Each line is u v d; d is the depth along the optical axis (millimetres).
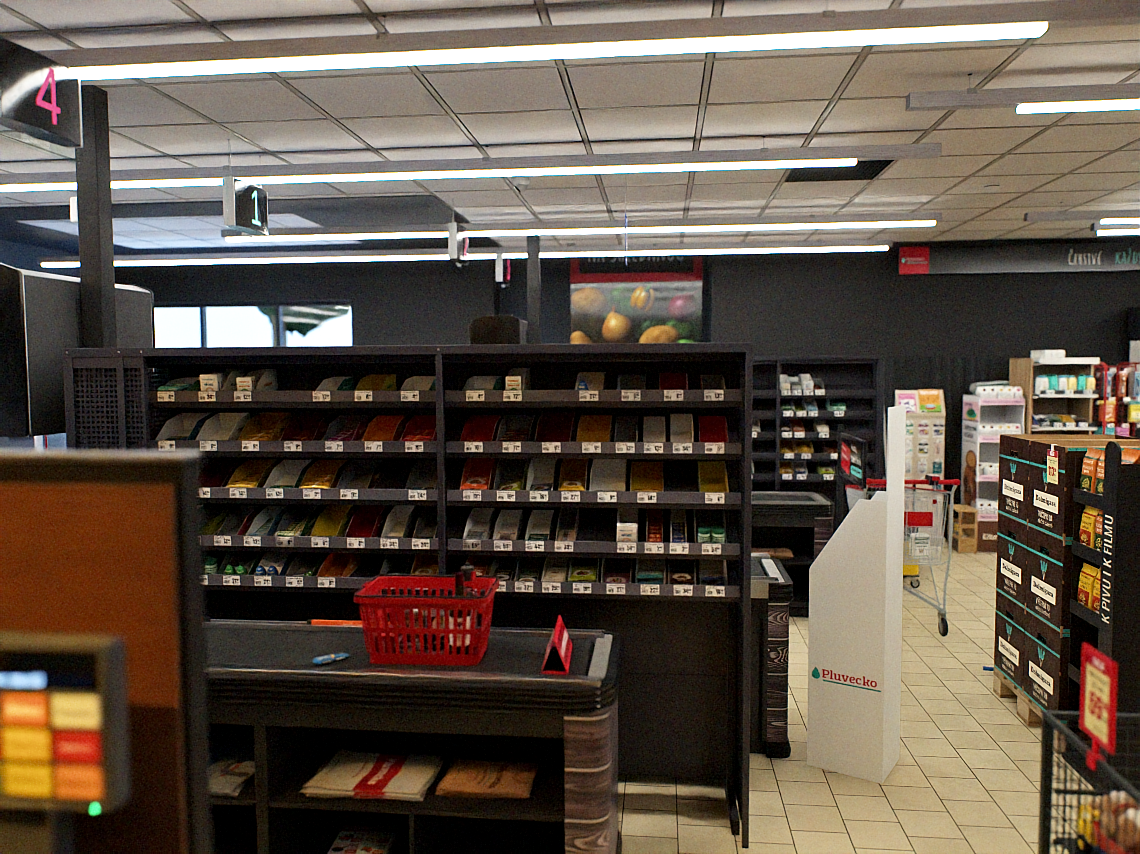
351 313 9936
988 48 3385
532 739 3221
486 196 6247
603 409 3600
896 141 4782
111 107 4085
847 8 3002
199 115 4217
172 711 1495
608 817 2778
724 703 3622
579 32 2940
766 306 9150
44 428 3621
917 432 8859
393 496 3448
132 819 1517
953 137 4705
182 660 1509
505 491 3397
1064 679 4061
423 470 3679
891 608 3842
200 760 1547
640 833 3413
